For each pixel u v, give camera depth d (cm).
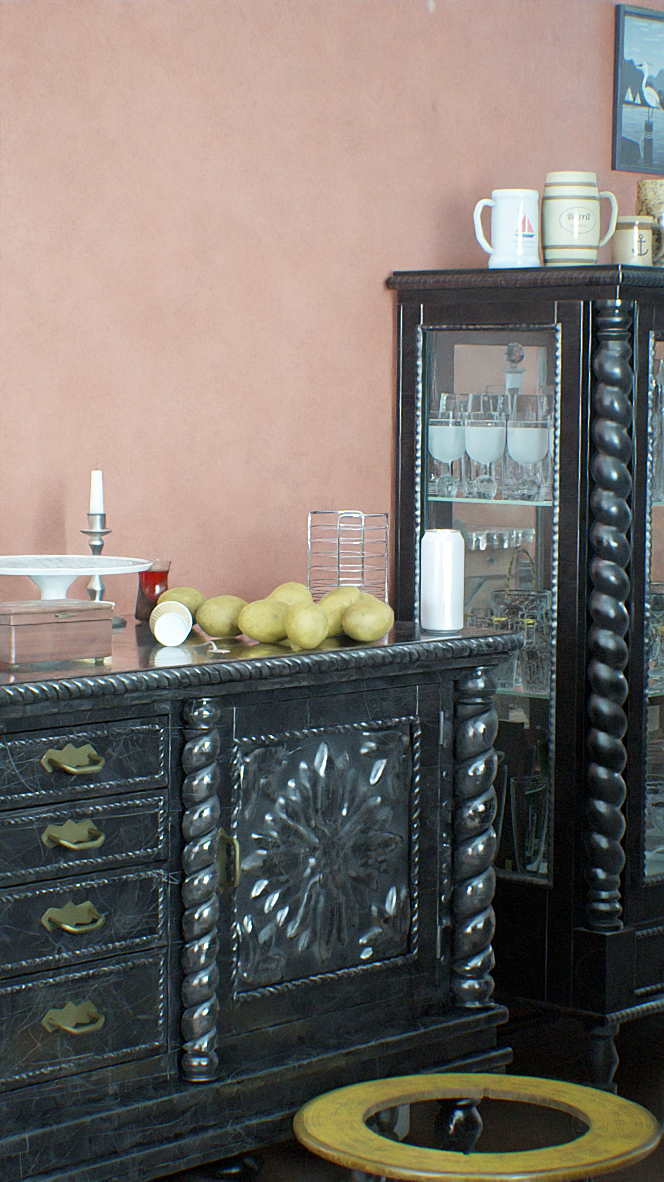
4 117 415.4
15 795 342.7
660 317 460.6
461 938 408.6
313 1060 379.7
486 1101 490.6
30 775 344.7
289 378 466.1
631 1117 367.1
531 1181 340.7
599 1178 443.6
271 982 380.6
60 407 427.6
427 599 402.2
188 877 364.0
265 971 379.2
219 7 448.0
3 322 417.9
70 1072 353.1
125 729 356.1
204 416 451.5
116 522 438.2
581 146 522.6
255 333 459.2
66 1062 352.5
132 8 433.6
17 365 420.5
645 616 462.6
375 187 479.4
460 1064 403.3
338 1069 386.0
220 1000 373.2
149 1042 363.5
